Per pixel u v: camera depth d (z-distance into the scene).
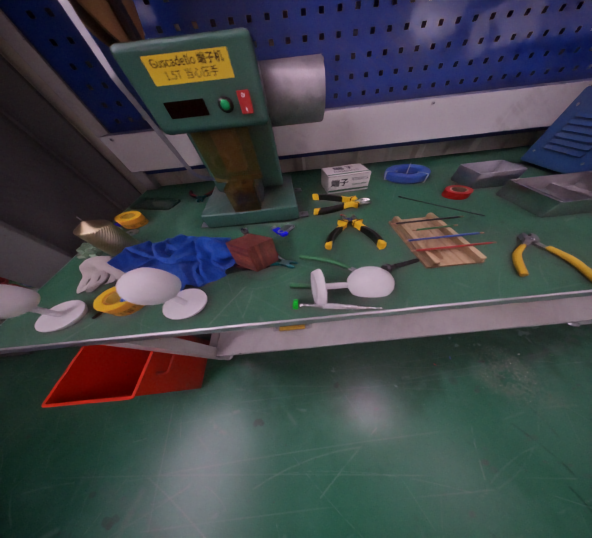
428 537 0.564
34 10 0.361
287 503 0.631
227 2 0.371
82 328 0.300
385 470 0.665
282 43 0.423
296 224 0.458
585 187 0.454
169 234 0.474
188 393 0.882
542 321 0.804
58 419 0.852
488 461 0.659
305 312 0.288
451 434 0.714
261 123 0.311
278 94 0.342
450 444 0.696
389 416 0.765
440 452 0.684
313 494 0.640
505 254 0.336
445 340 0.953
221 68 0.251
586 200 0.364
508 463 0.652
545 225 0.381
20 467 0.749
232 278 0.350
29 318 0.323
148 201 0.628
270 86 0.333
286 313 0.289
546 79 0.517
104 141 0.510
